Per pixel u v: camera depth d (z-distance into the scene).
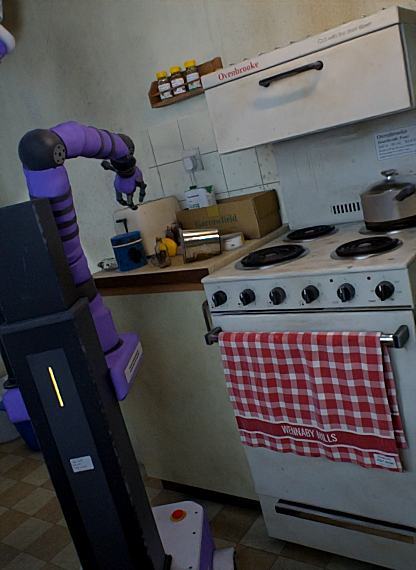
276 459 1.526
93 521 1.226
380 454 1.251
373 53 1.238
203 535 1.464
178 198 2.176
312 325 1.313
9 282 1.113
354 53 1.261
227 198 2.010
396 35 1.199
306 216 1.827
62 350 1.127
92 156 1.333
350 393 1.236
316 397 1.286
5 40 1.185
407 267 1.145
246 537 1.761
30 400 1.160
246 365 1.393
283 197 1.853
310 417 1.332
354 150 1.663
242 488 1.790
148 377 1.876
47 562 1.879
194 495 2.043
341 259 1.293
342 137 1.670
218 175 2.032
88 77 2.243
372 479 1.362
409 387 1.221
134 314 1.810
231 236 1.748
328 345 1.231
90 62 2.211
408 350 1.194
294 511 1.519
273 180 1.909
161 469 2.006
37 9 2.279
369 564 1.534
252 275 1.368
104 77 2.195
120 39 2.090
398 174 1.612
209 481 1.874
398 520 1.358
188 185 2.126
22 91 2.495
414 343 1.180
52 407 1.160
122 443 1.233
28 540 2.027
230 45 1.841
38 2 2.263
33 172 1.157
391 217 1.451
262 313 1.427
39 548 1.965
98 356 1.204
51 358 1.132
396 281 1.164
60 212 1.213
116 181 1.574
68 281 1.165
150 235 1.893
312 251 1.465
